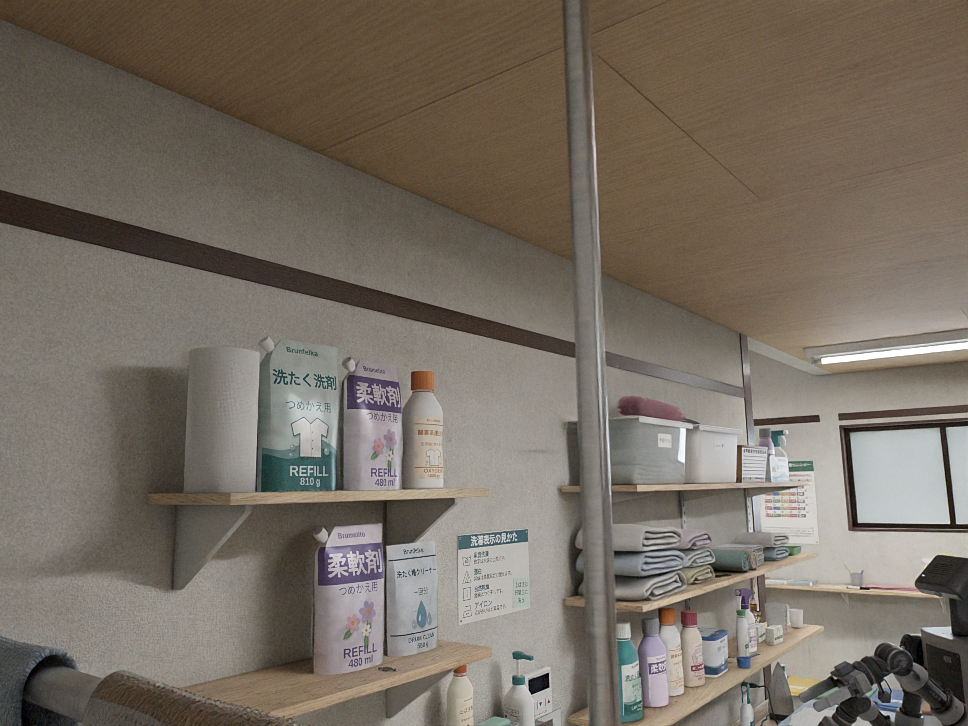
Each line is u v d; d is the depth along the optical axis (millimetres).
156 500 1211
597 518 287
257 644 1365
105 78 1257
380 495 1322
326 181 1629
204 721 412
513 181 1785
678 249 2325
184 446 1297
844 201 1942
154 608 1222
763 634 3062
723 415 3356
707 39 1221
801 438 5196
